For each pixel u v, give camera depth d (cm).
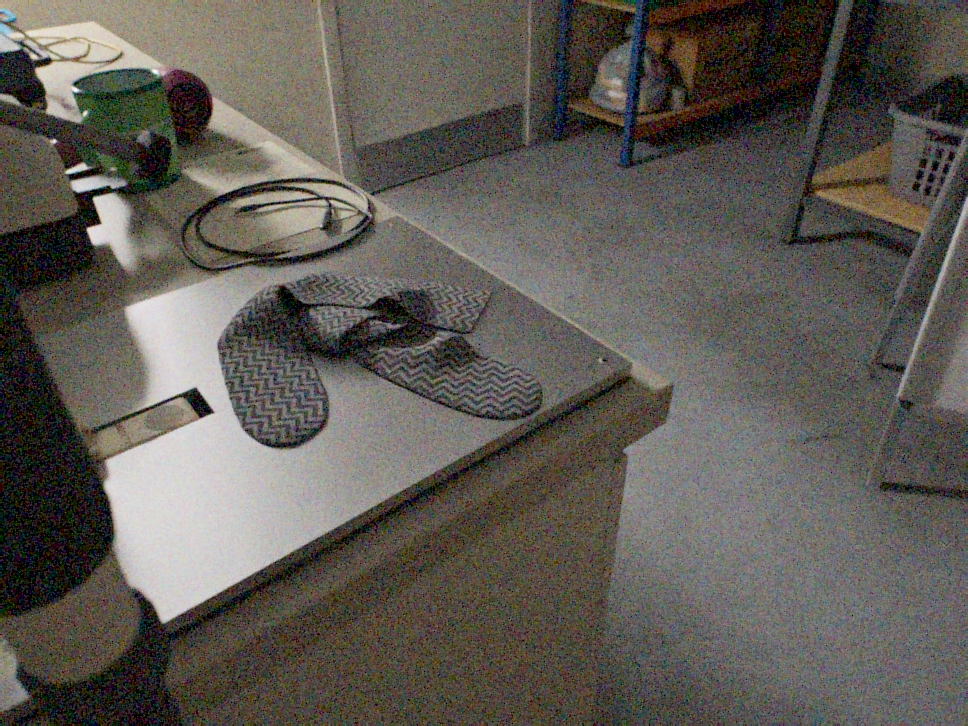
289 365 51.7
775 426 180.0
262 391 49.5
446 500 43.8
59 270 64.8
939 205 159.8
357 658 45.3
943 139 246.6
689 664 130.8
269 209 76.1
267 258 63.7
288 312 57.2
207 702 37.0
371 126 279.0
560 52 314.0
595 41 328.7
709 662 131.1
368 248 65.8
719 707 124.5
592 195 288.2
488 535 48.0
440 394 48.9
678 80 320.1
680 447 174.8
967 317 142.4
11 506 13.6
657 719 123.1
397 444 45.4
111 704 17.7
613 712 124.2
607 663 131.3
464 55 289.7
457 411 47.8
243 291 60.3
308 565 40.2
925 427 178.6
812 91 384.8
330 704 45.9
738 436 177.4
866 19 376.5
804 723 122.1
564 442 47.6
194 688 35.9
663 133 340.5
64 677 16.9
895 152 229.4
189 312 57.9
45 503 14.1
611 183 297.0
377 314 55.6
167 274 66.0
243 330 54.3
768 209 275.2
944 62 363.9
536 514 50.6
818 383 192.9
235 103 243.3
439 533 42.7
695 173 303.2
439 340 52.4
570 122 341.6
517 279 238.3
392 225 69.2
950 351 145.9
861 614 138.1
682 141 332.0
